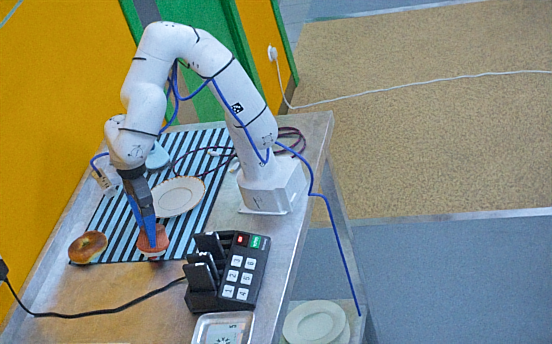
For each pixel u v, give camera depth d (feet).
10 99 7.180
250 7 12.705
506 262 10.399
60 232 7.585
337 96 13.914
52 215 7.626
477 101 12.920
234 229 7.227
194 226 7.363
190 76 10.665
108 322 6.757
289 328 9.077
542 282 10.032
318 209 11.962
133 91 6.331
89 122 8.315
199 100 10.866
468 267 10.488
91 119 8.353
